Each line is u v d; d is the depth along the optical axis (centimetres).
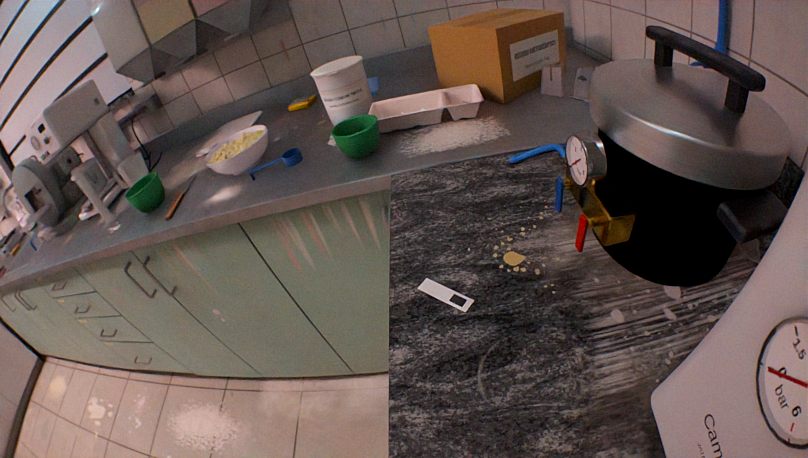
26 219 114.8
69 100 66.0
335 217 62.7
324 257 70.0
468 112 60.1
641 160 22.0
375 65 94.5
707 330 21.9
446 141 56.8
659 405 17.0
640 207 24.2
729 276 24.4
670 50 22.4
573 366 24.7
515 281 32.8
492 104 64.6
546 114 57.1
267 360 105.4
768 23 19.6
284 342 95.8
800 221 6.0
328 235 65.8
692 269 23.4
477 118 61.2
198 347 102.3
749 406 8.1
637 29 53.7
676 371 15.6
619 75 24.4
